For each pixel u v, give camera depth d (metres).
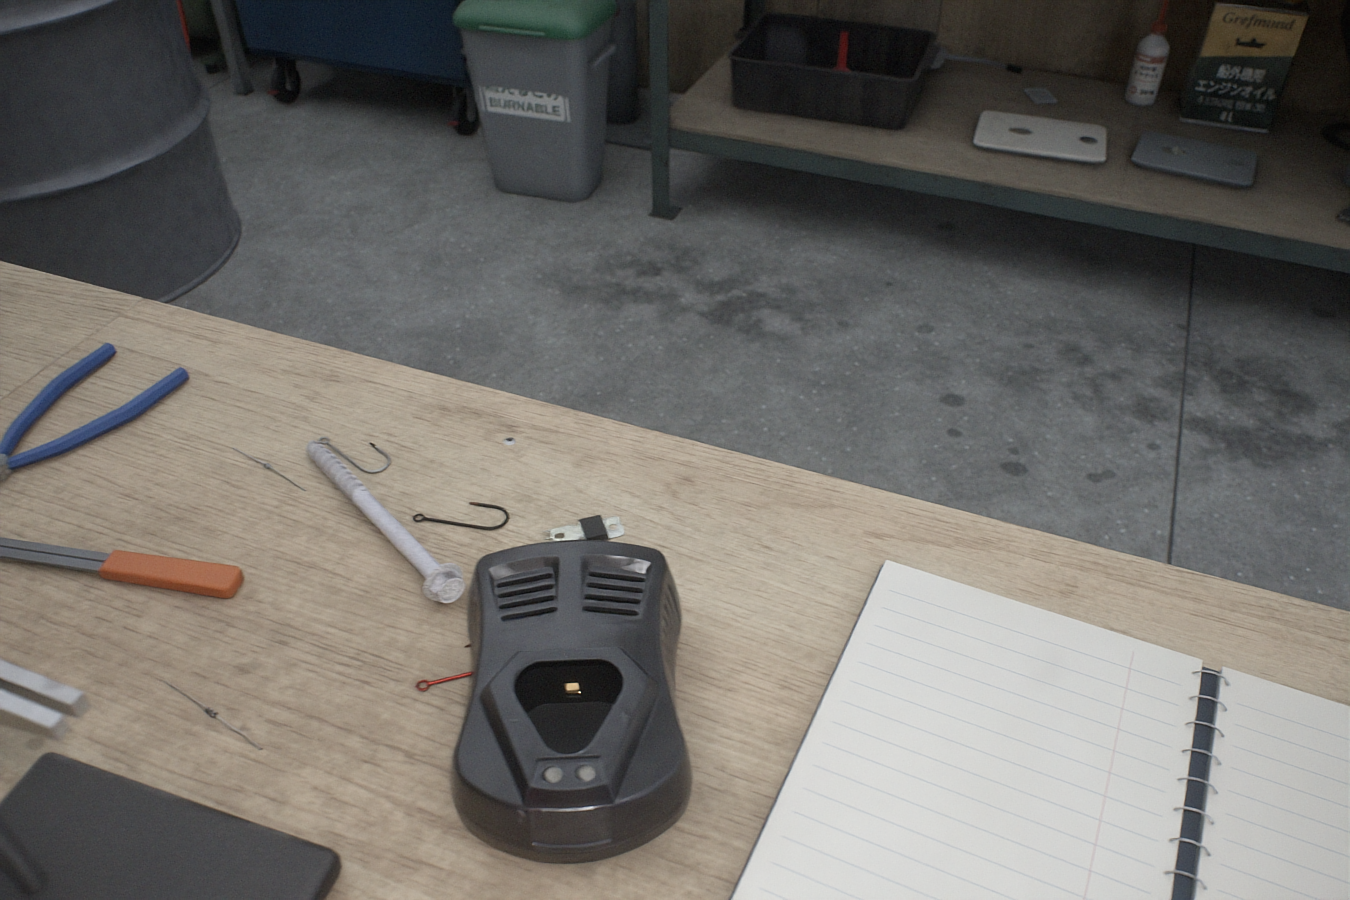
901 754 0.435
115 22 1.789
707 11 2.665
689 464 0.582
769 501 0.560
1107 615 0.501
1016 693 0.458
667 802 0.404
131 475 0.576
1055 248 2.224
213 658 0.482
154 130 1.924
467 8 2.135
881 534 0.542
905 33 2.297
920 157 2.066
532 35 2.093
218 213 2.151
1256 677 0.463
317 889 0.387
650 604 0.442
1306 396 1.843
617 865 0.407
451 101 2.802
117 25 1.794
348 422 0.610
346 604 0.506
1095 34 2.356
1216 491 1.659
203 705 0.460
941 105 2.256
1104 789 0.422
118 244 1.950
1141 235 2.267
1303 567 1.535
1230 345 1.959
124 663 0.479
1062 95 2.301
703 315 2.031
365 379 0.641
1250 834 0.407
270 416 0.614
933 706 0.453
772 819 0.413
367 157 2.551
